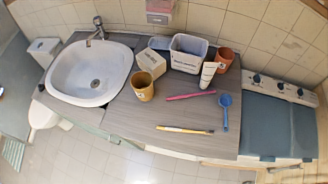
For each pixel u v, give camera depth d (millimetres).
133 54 617
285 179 689
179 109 507
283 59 578
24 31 798
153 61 517
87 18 650
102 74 742
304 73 587
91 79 731
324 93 538
